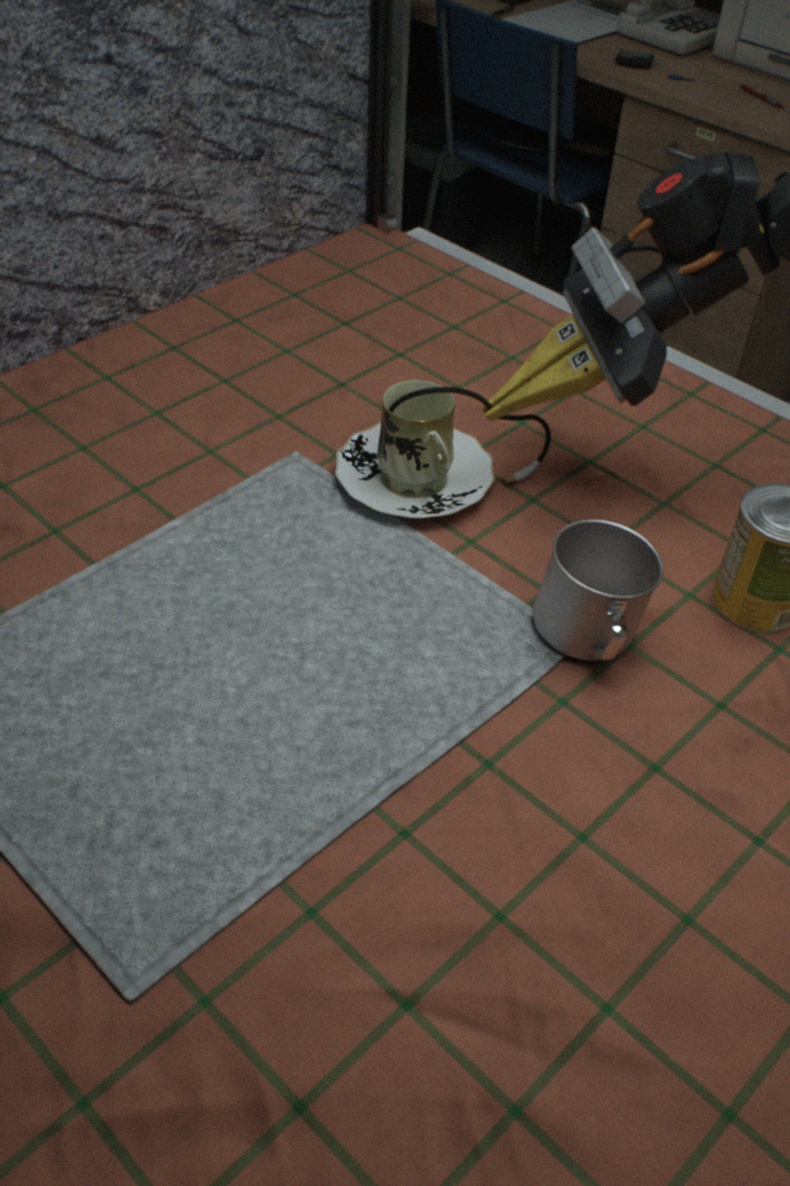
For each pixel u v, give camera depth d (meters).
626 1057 0.673
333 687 0.874
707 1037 0.683
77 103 1.087
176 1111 0.642
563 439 1.131
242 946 0.717
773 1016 0.694
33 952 0.710
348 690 0.873
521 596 0.962
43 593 0.941
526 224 3.445
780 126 2.135
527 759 0.834
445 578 0.969
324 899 0.744
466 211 3.194
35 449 1.092
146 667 0.883
